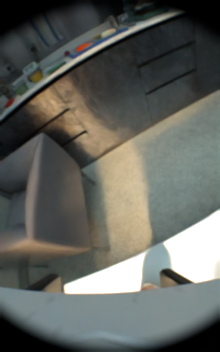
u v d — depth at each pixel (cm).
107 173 140.6
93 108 109.5
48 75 86.4
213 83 126.8
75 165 107.6
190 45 91.7
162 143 132.4
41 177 64.6
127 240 100.8
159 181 114.4
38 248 51.0
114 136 138.2
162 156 125.2
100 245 106.6
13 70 112.4
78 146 131.9
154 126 147.9
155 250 18.8
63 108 101.0
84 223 81.8
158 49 89.2
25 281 109.7
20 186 97.4
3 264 66.9
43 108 95.4
